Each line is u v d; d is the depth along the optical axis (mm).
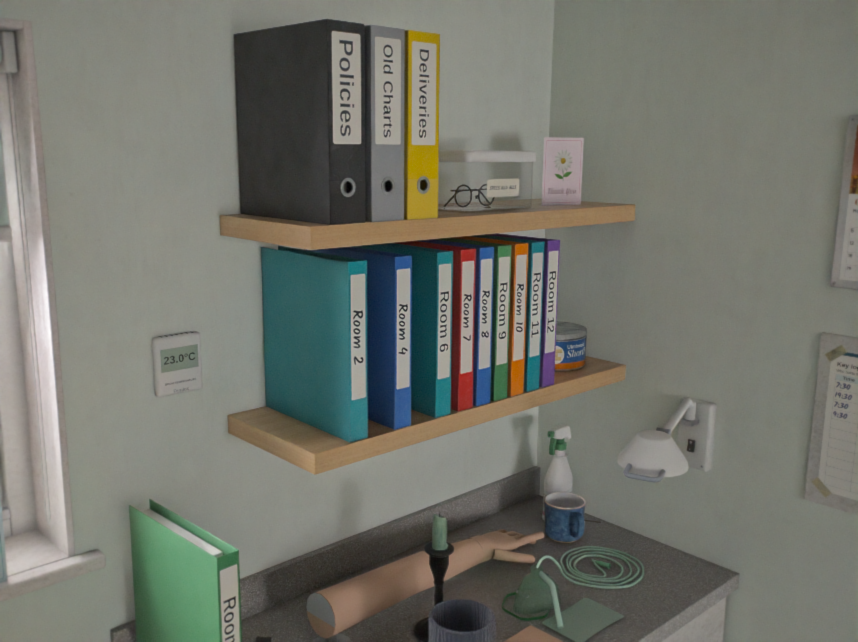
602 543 2062
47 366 1421
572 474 2254
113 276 1444
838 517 1753
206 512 1642
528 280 1764
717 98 1823
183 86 1477
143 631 1517
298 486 1785
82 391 1438
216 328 1594
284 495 1764
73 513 1462
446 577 1800
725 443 1915
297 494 1787
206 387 1599
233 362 1630
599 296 2114
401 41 1430
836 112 1652
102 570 1514
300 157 1421
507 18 1996
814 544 1797
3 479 1541
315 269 1499
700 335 1925
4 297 1474
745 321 1842
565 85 2107
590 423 2187
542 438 2315
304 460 1457
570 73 2091
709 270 1888
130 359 1488
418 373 1648
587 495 2226
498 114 2025
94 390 1452
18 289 1477
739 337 1857
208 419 1612
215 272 1574
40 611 1450
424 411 1650
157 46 1435
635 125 1977
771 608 1888
